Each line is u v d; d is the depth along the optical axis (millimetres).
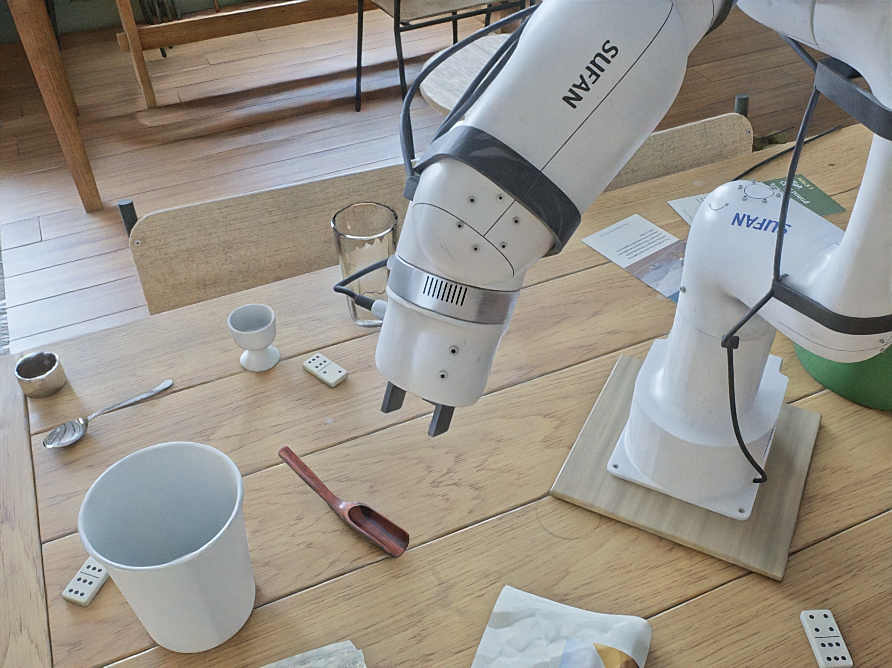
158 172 2742
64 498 786
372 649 666
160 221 1087
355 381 895
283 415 860
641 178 1230
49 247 2434
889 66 435
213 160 2792
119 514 655
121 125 2996
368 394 880
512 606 679
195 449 654
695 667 649
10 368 923
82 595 699
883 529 739
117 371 915
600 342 932
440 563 724
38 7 2175
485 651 648
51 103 2332
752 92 3074
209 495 685
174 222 1093
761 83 3128
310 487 775
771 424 722
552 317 966
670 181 1182
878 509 755
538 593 700
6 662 665
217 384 896
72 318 2189
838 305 528
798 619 677
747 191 614
